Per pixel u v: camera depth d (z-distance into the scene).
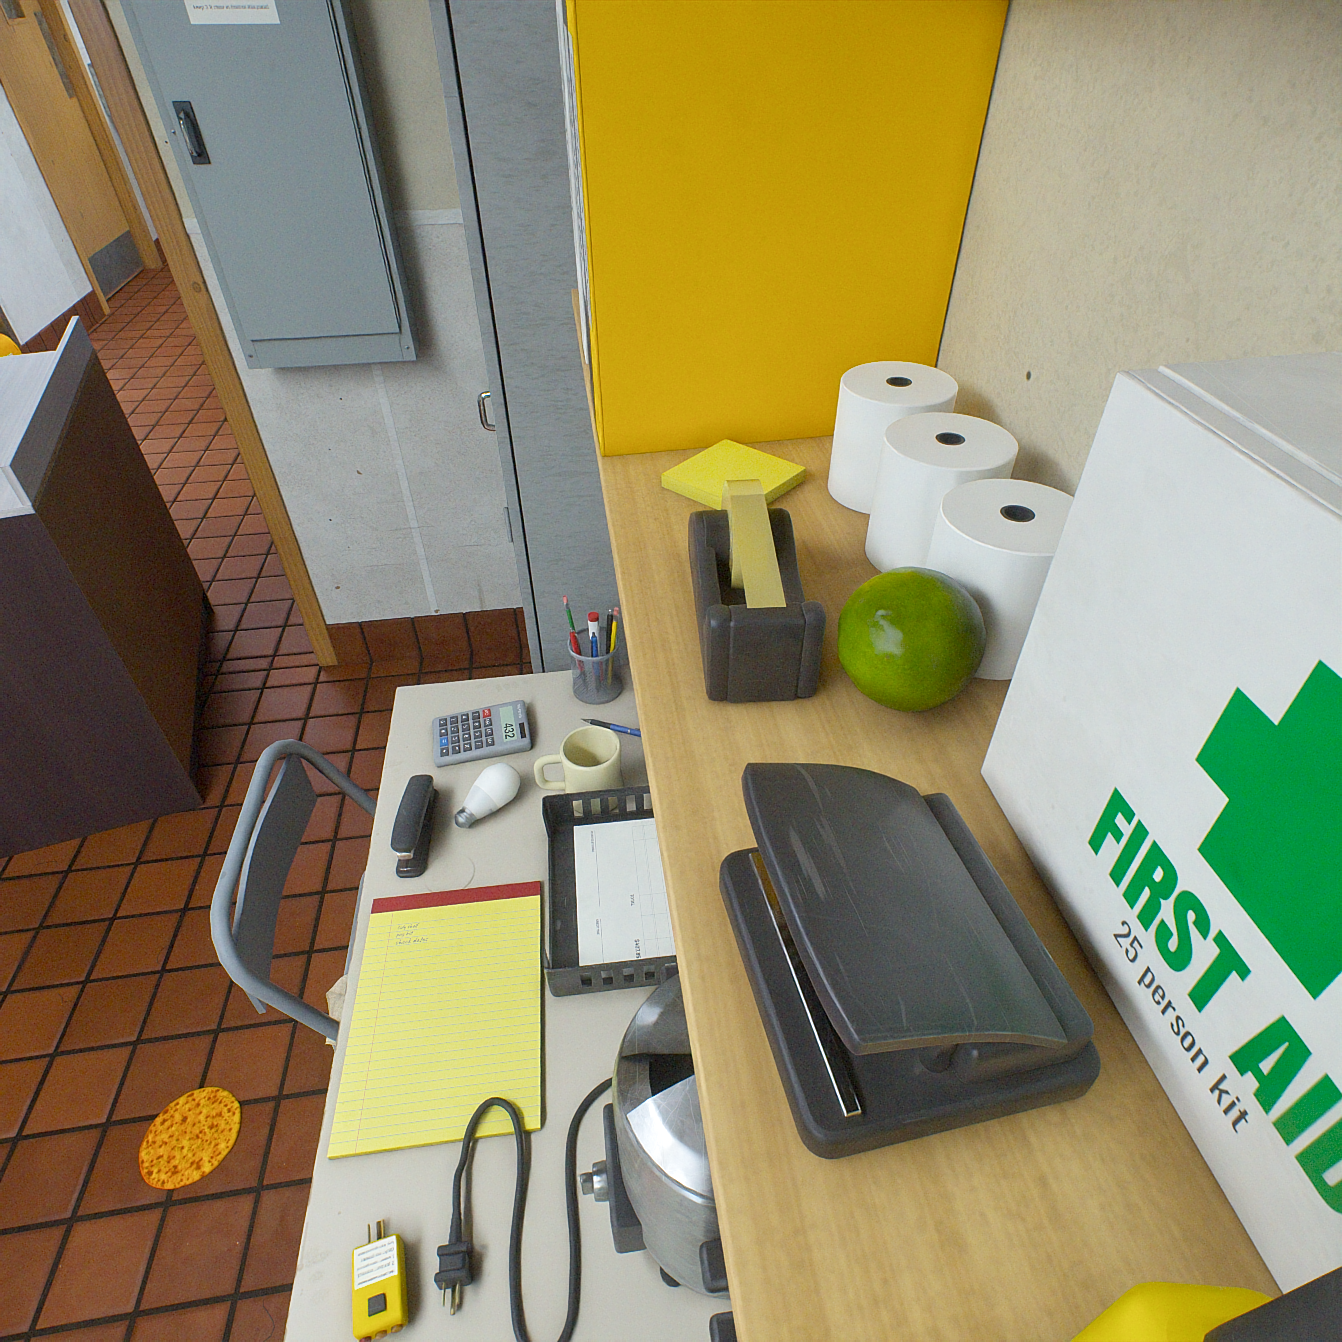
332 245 1.758
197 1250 1.426
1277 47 0.340
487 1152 0.847
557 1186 0.823
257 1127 1.569
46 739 1.901
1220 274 0.376
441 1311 0.751
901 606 0.388
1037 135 0.502
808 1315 0.243
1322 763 0.212
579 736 1.172
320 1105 1.596
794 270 0.593
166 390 4.245
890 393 0.546
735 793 0.392
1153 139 0.410
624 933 1.011
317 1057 1.664
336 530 2.305
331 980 1.788
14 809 1.979
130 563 2.082
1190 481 0.247
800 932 0.255
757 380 0.640
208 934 1.878
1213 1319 0.150
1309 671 0.214
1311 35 0.325
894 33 0.516
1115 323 0.448
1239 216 0.364
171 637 2.258
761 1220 0.261
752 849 0.348
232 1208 1.471
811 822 0.291
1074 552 0.307
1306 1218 0.234
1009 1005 0.256
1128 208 0.431
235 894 1.957
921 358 0.652
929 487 0.477
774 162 0.548
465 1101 0.877
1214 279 0.380
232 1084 1.629
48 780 1.964
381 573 2.410
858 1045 0.232
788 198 0.563
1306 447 0.229
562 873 1.095
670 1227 0.648
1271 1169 0.244
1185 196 0.393
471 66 0.924
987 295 0.574
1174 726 0.264
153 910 1.928
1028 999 0.265
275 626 2.741
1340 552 0.202
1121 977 0.305
